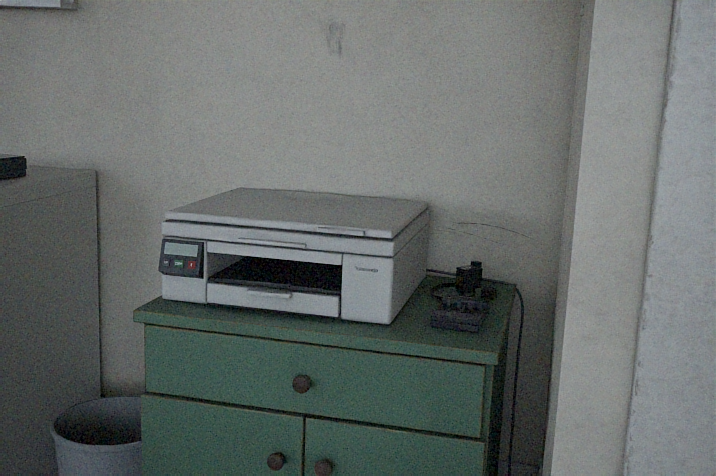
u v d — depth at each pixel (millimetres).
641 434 675
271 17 1751
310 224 1384
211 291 1441
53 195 1746
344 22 1715
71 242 1823
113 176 1908
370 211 1528
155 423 1452
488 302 1449
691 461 669
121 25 1836
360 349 1342
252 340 1378
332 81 1744
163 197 1888
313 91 1758
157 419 1449
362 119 1744
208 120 1827
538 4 1618
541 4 1616
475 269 1603
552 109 1648
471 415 1310
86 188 1864
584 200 671
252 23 1763
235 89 1799
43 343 1754
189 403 1428
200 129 1836
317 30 1732
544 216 1690
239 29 1772
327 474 1357
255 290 1407
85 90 1886
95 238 1917
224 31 1781
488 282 1708
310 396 1371
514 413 1697
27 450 1731
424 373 1316
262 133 1803
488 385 1314
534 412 1770
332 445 1377
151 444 1462
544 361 1745
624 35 641
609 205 667
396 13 1687
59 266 1787
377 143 1745
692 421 663
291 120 1781
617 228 669
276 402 1389
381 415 1347
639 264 670
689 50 614
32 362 1722
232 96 1804
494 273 1736
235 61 1787
